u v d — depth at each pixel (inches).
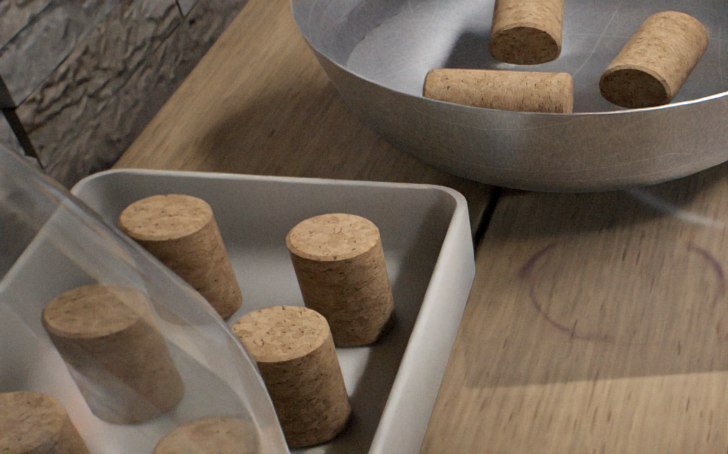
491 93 16.45
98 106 18.99
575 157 15.31
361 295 14.49
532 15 17.82
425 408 13.88
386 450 12.32
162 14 20.48
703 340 15.43
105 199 15.88
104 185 15.74
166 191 15.87
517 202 17.63
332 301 14.48
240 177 15.59
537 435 14.26
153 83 20.49
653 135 15.08
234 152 18.59
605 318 15.76
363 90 15.47
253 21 21.53
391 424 12.43
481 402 14.66
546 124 14.70
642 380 14.91
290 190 15.65
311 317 13.16
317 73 20.27
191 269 14.69
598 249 16.81
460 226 14.87
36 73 17.35
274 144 18.75
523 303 15.99
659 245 16.86
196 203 14.69
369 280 14.40
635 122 14.76
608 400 14.66
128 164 18.37
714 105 14.92
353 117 19.29
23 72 17.07
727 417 14.44
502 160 15.53
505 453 14.06
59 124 18.10
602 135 14.91
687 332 15.54
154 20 20.27
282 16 21.66
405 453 13.14
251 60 20.57
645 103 17.14
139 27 19.87
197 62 21.86
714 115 15.12
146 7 20.02
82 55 18.46
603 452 14.05
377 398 14.55
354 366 14.96
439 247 16.21
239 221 16.18
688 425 14.35
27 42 17.08
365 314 14.75
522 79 16.52
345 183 15.49
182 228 14.33
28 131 17.41
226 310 15.45
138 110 20.12
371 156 18.50
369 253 14.14
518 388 14.83
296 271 14.40
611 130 14.83
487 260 16.65
